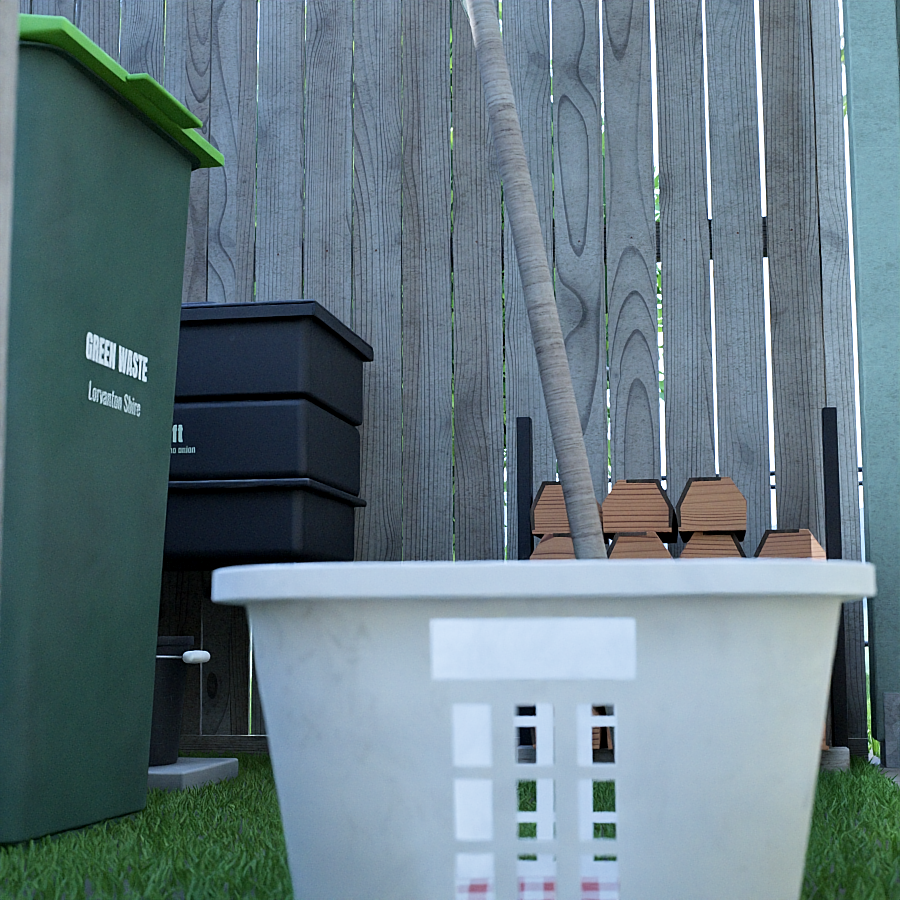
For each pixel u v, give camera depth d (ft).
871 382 8.923
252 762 8.921
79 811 5.732
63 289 5.568
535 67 9.854
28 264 5.396
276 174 10.071
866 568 2.764
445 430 9.661
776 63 9.573
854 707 9.022
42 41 5.432
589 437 9.491
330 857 2.789
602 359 9.536
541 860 4.262
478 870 4.267
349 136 10.012
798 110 9.512
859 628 9.072
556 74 9.815
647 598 2.673
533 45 9.875
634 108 9.702
